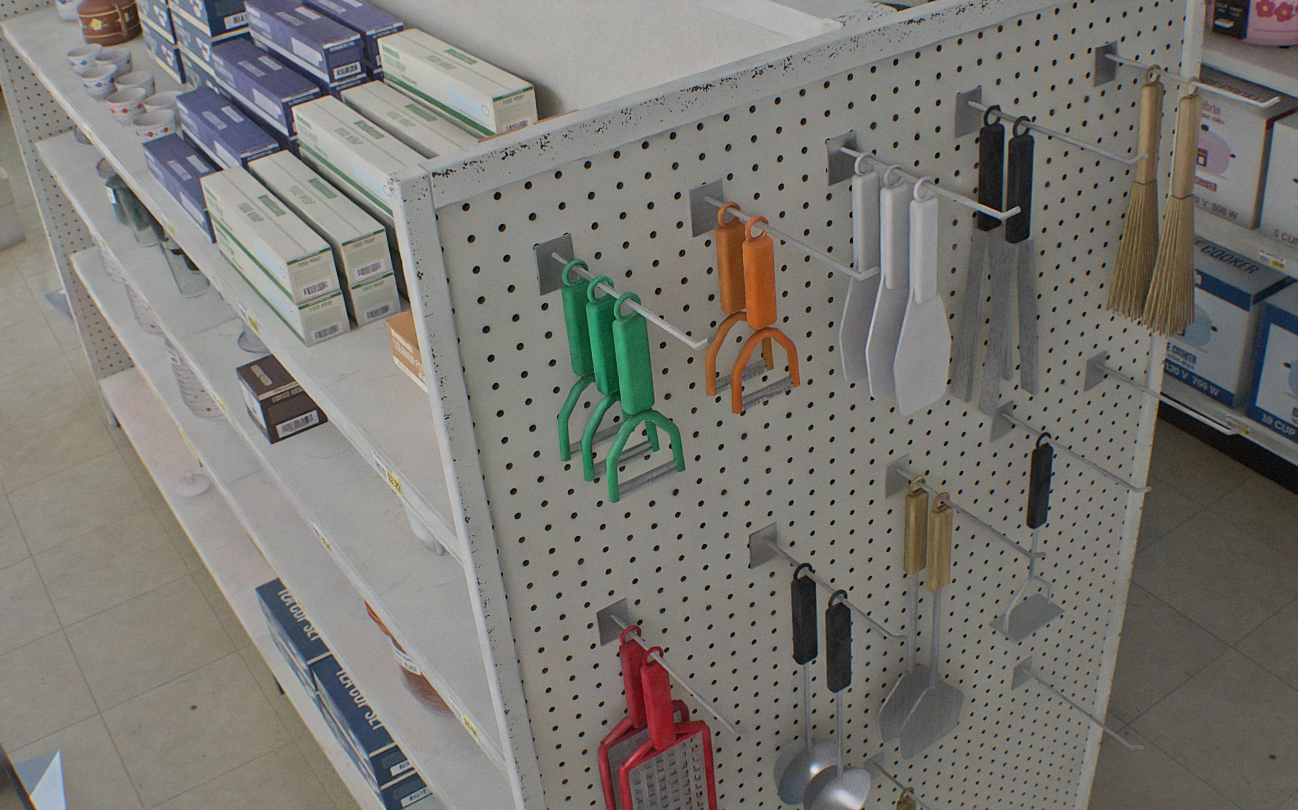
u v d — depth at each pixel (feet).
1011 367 4.425
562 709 4.152
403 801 7.140
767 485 4.227
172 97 7.199
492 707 4.837
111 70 7.726
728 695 4.583
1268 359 9.024
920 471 4.637
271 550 7.268
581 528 3.866
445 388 3.368
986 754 5.816
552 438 3.664
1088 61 4.227
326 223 5.137
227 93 6.537
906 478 4.596
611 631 4.109
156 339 9.314
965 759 5.727
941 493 4.384
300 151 5.804
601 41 4.826
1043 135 4.254
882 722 4.970
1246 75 8.342
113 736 8.422
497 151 3.161
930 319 3.774
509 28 5.396
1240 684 7.956
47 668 8.995
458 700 4.886
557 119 3.271
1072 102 4.267
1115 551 5.675
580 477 3.781
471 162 3.136
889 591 4.844
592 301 3.252
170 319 7.460
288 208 5.425
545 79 5.298
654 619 4.205
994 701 5.642
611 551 3.973
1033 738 6.007
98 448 11.226
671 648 4.310
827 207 3.861
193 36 7.154
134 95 7.318
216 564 9.033
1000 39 3.961
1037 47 4.066
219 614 9.353
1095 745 6.369
